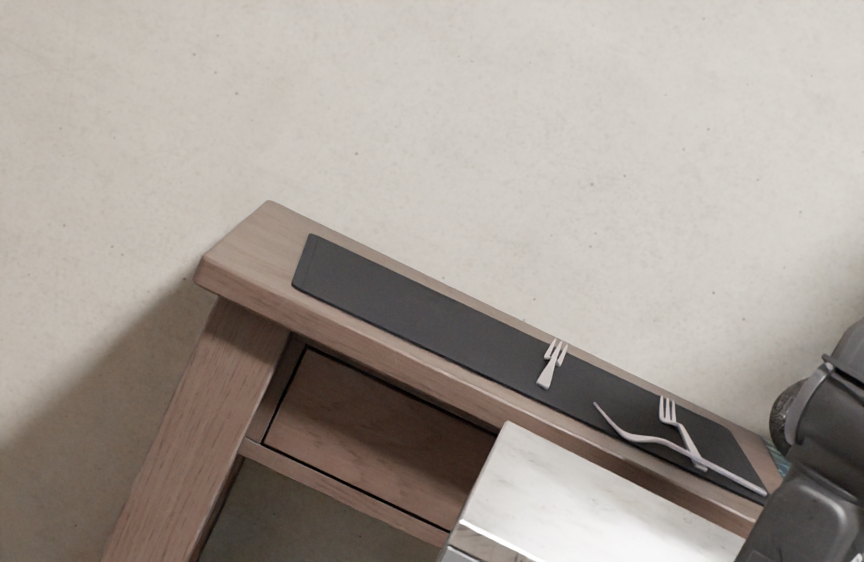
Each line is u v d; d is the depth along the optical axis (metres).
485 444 1.370
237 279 1.309
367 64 1.630
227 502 1.744
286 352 1.361
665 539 1.181
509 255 1.668
